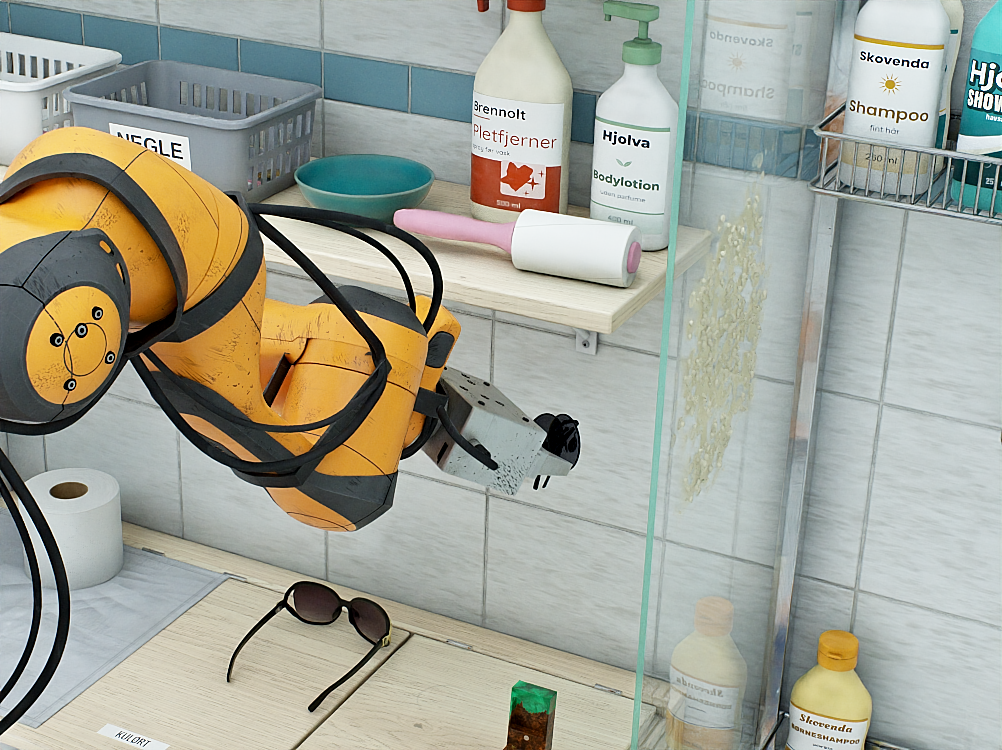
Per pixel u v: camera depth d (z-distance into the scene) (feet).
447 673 6.063
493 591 6.271
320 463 4.180
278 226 5.286
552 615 6.191
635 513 5.884
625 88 5.033
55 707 5.801
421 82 5.663
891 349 5.266
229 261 3.688
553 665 6.128
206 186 3.695
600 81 5.381
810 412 5.365
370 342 4.230
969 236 5.037
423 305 4.794
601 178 5.161
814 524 5.594
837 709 5.550
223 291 3.685
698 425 4.391
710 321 4.297
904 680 5.651
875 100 4.609
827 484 5.523
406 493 6.290
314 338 4.348
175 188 3.562
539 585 6.169
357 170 5.524
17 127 5.632
